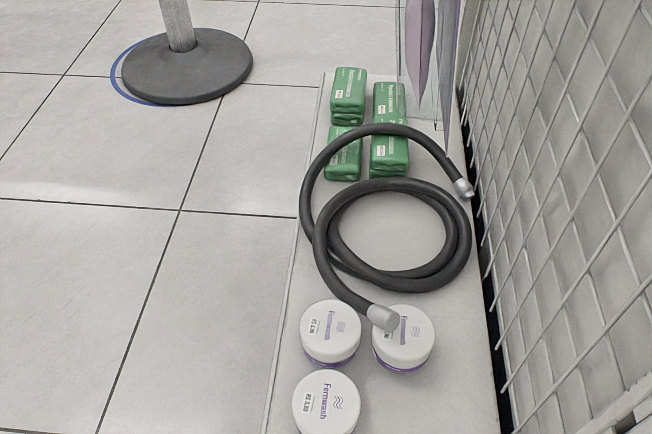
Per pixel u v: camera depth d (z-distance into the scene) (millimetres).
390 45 1288
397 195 737
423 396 542
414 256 664
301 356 573
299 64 1233
